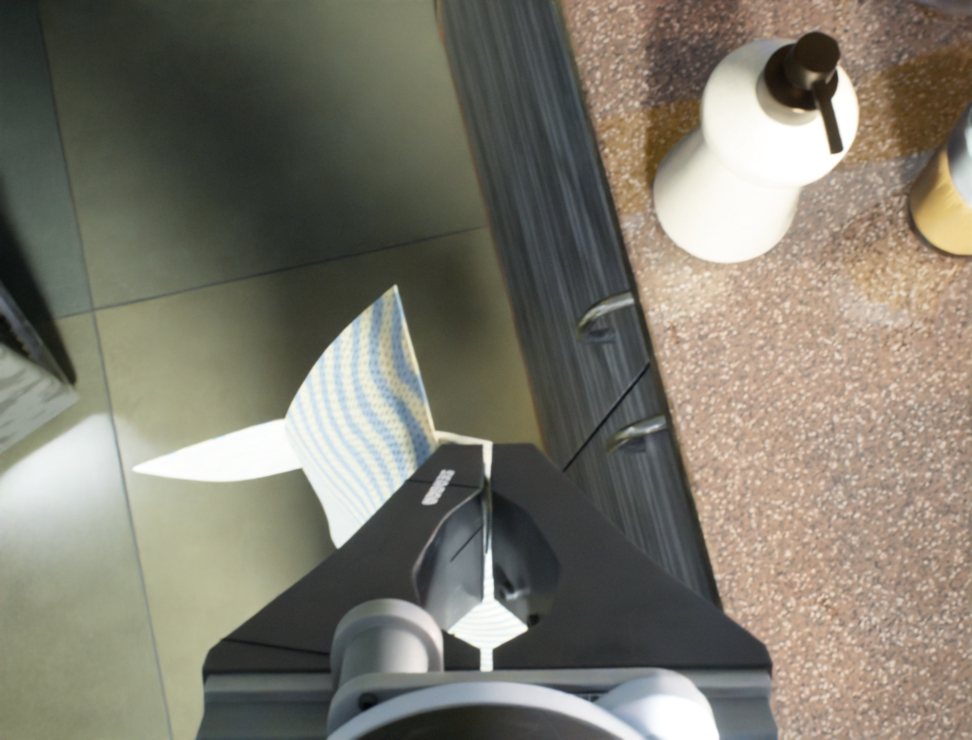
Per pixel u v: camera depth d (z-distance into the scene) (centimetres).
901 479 62.6
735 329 63.9
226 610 148.4
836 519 62.1
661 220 63.3
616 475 102.1
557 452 137.8
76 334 154.4
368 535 21.9
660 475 84.3
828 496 62.3
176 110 160.5
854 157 65.9
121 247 156.7
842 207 65.3
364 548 21.5
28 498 150.2
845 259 64.8
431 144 160.6
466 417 153.8
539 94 97.7
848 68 66.9
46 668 146.4
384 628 17.4
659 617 19.3
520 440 153.4
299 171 159.4
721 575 61.4
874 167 65.8
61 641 147.1
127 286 155.8
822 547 61.8
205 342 154.7
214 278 156.3
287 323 155.4
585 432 113.8
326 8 163.9
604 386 98.3
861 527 62.0
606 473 107.1
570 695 15.5
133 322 154.9
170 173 158.8
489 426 153.6
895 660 60.8
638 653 18.5
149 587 148.6
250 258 156.9
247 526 150.4
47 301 155.1
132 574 148.8
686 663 18.2
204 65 161.8
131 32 162.4
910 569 61.7
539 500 23.0
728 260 62.9
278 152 159.8
